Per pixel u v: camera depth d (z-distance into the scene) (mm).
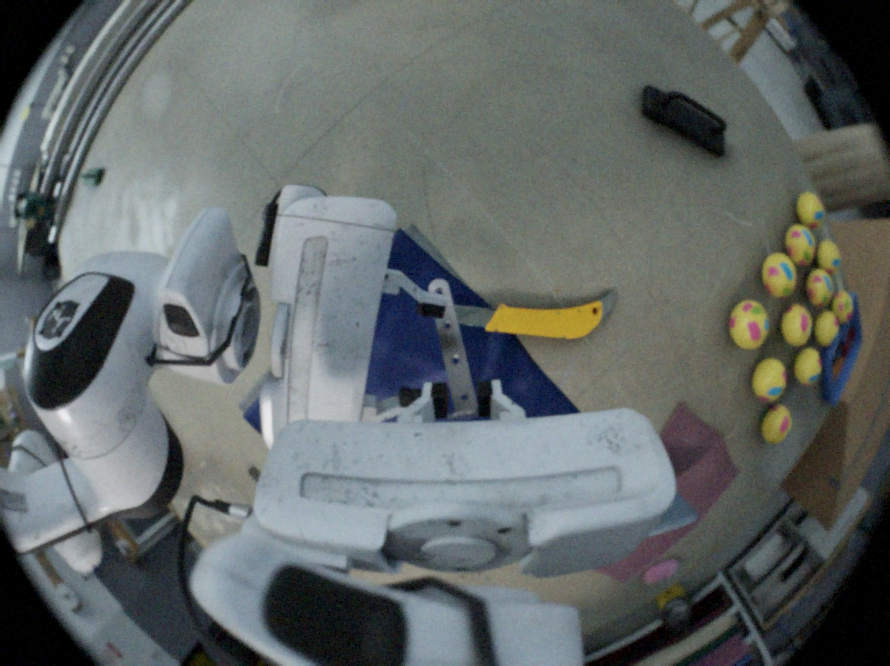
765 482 337
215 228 142
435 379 377
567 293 347
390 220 194
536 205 337
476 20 301
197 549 1859
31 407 657
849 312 210
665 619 1093
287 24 324
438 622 50
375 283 203
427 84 327
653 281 331
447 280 360
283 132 355
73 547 126
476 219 347
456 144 336
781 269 247
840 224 452
